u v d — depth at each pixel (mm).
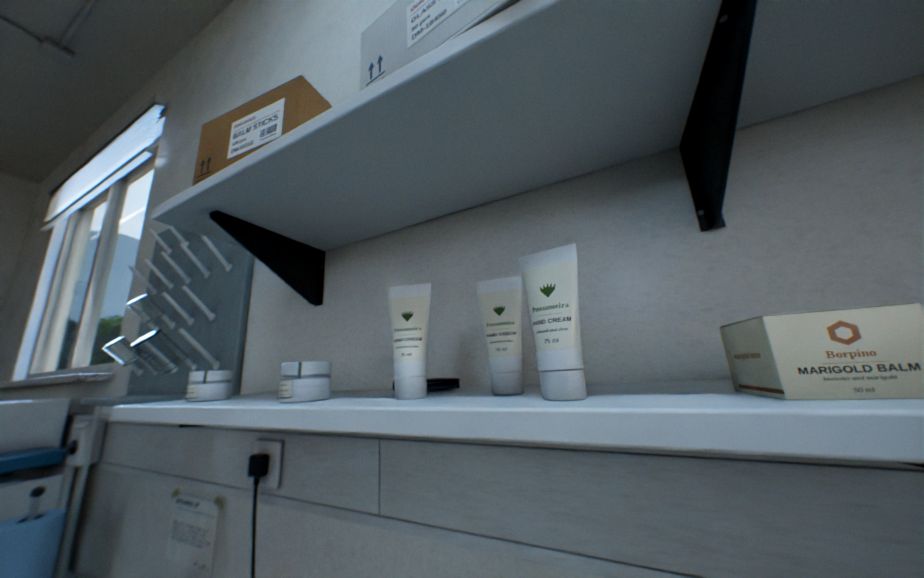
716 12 275
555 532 388
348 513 531
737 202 405
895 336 170
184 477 770
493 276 542
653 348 416
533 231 524
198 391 472
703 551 325
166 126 1416
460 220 595
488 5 289
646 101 366
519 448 426
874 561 275
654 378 410
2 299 2221
